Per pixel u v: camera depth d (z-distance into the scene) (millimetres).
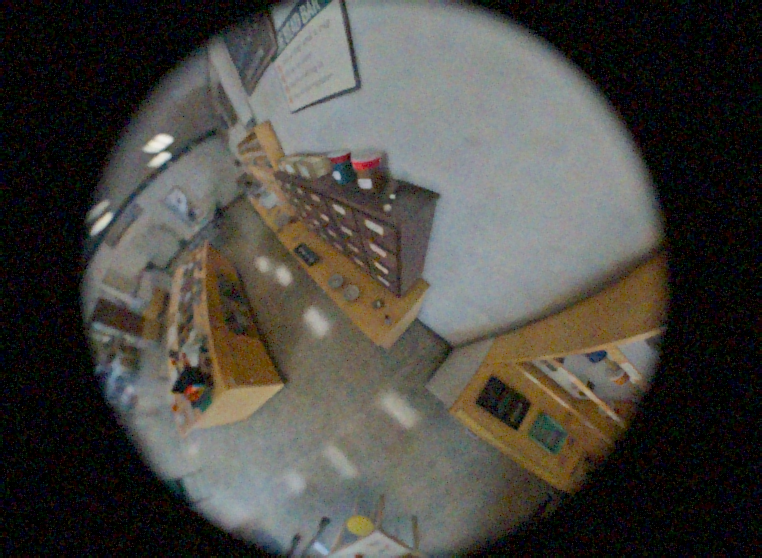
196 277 1295
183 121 1161
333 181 613
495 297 588
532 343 405
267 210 1840
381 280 841
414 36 127
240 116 1002
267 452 1035
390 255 561
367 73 259
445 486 753
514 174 258
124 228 1848
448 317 1071
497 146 241
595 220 161
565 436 305
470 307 784
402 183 518
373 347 1622
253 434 1143
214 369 785
